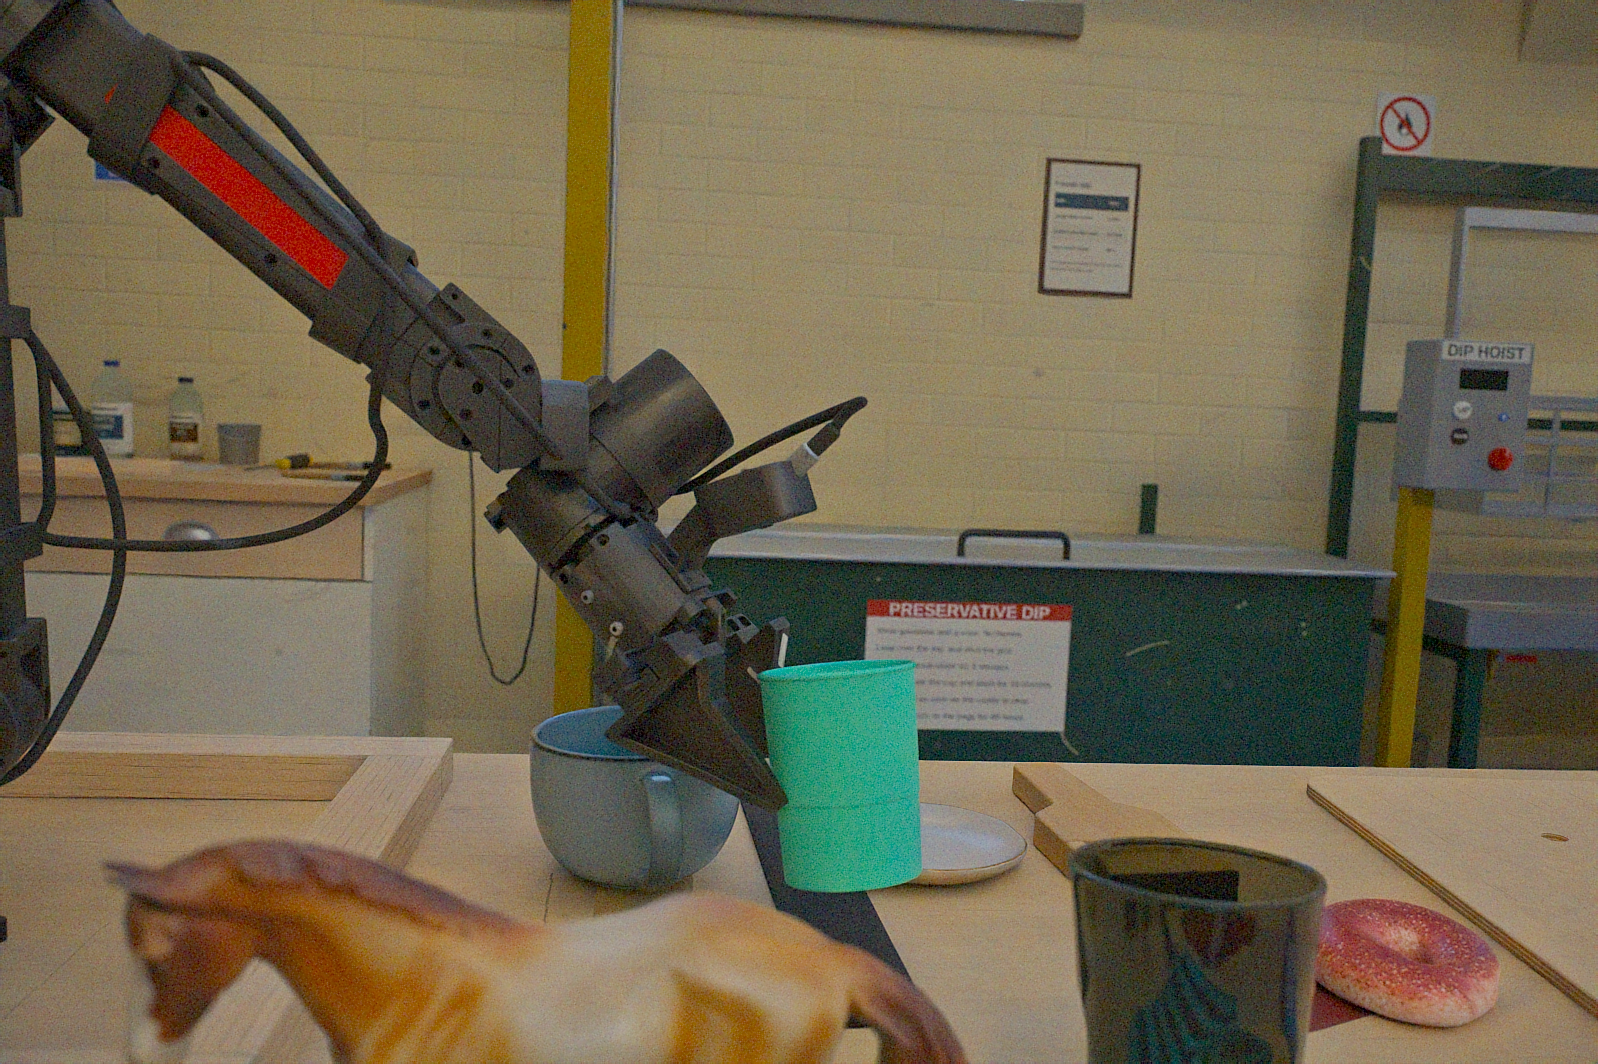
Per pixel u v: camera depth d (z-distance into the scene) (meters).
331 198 0.597
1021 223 3.211
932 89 3.157
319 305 0.597
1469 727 2.725
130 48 0.563
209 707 2.578
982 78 3.165
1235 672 2.642
